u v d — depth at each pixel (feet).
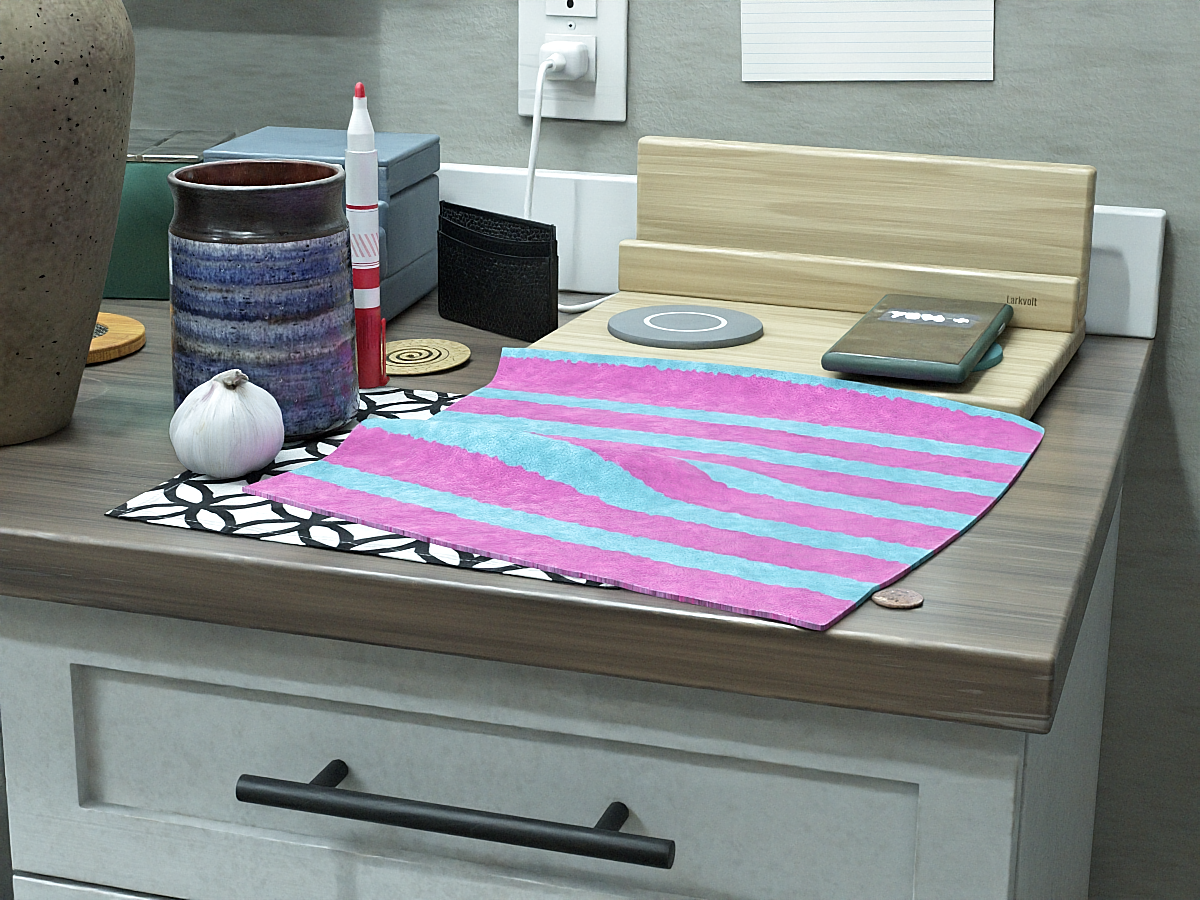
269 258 3.348
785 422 3.583
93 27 3.267
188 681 3.182
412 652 3.023
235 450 3.214
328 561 2.947
